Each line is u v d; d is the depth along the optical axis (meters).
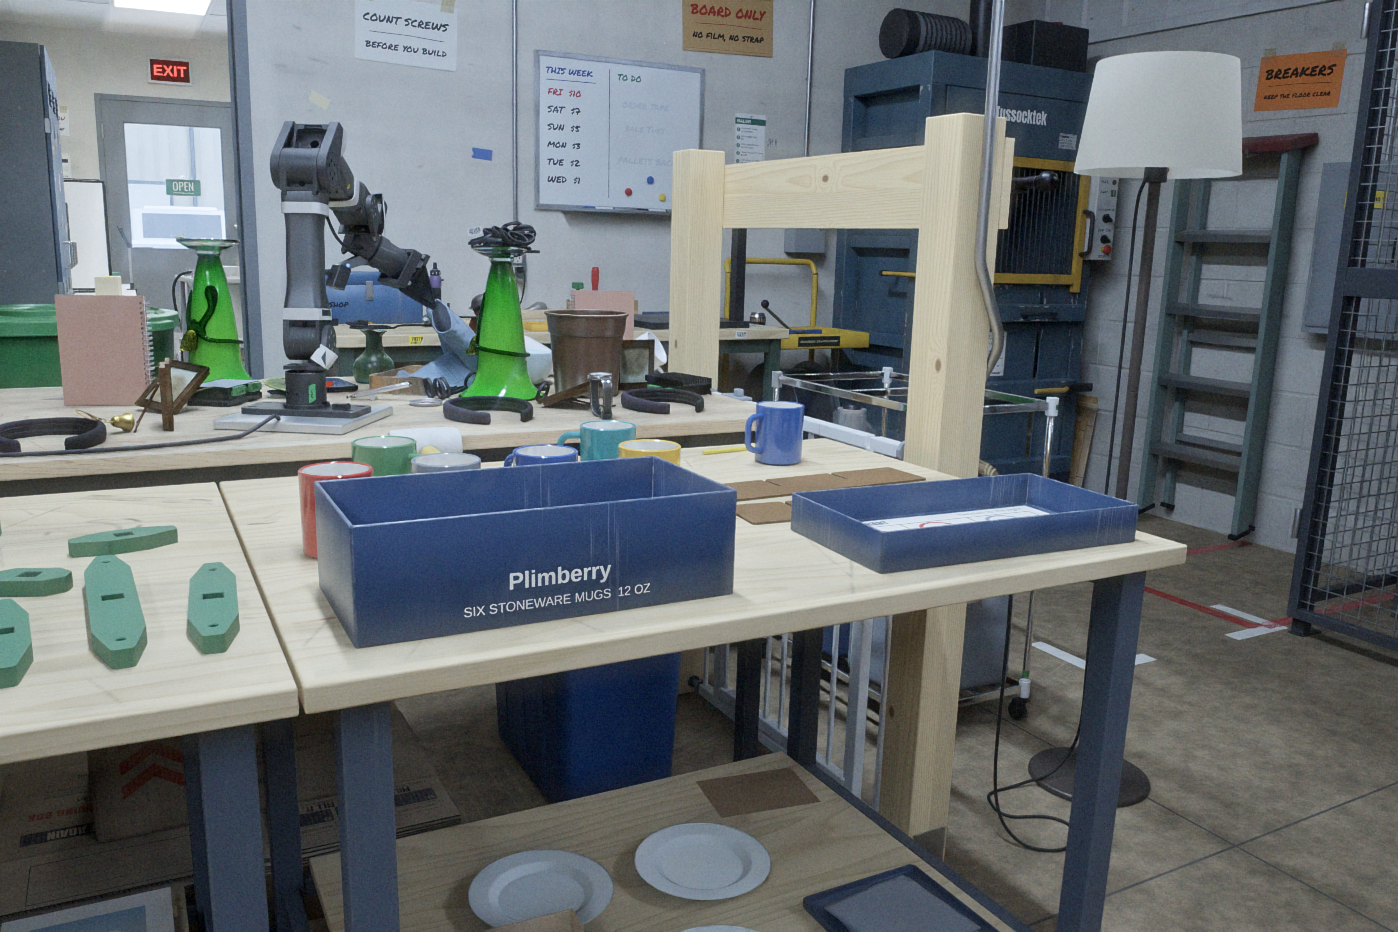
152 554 1.110
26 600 0.960
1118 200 4.676
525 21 3.935
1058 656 2.967
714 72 4.332
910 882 1.534
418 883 1.521
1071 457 4.902
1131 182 4.610
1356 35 3.712
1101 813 1.334
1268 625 3.261
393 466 1.251
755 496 1.431
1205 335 4.299
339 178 1.753
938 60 4.030
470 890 1.481
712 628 0.962
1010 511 1.386
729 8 4.302
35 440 1.484
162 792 1.731
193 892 1.624
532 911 1.458
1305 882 1.905
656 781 1.836
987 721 2.545
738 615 0.980
